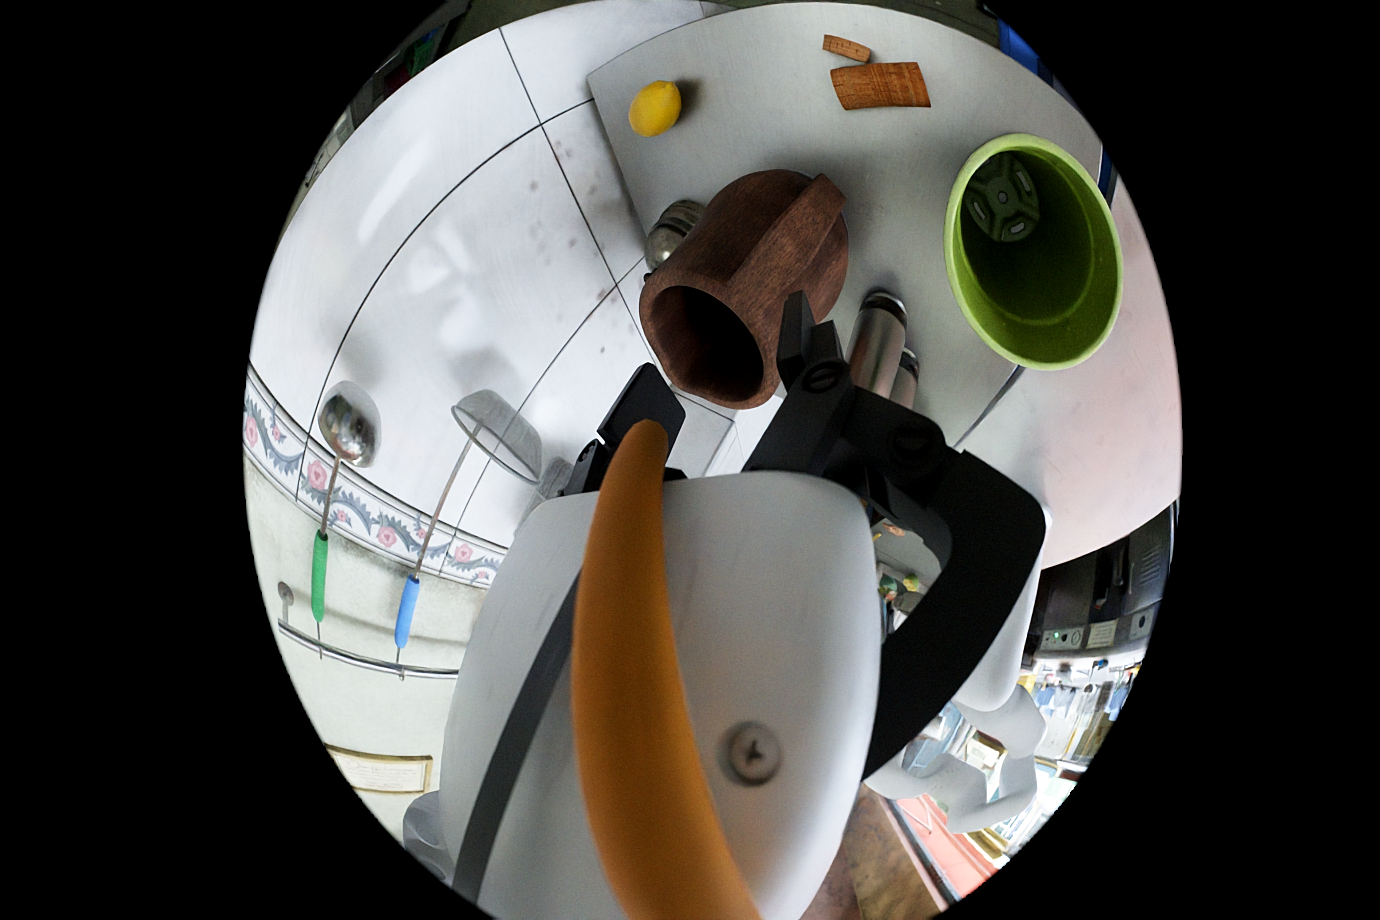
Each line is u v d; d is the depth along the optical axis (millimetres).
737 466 648
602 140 244
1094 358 78
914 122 92
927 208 139
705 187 246
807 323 75
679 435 551
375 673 112
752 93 138
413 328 162
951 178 106
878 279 224
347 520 112
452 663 272
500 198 186
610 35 135
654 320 191
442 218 141
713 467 526
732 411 548
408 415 183
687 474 513
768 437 51
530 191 212
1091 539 146
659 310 190
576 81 161
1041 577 779
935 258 167
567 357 365
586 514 53
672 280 142
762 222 145
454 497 262
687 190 260
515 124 146
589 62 151
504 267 232
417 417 194
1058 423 159
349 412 76
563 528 54
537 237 250
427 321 175
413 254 130
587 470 88
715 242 140
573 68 144
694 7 155
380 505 159
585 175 257
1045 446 192
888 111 97
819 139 149
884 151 127
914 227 160
